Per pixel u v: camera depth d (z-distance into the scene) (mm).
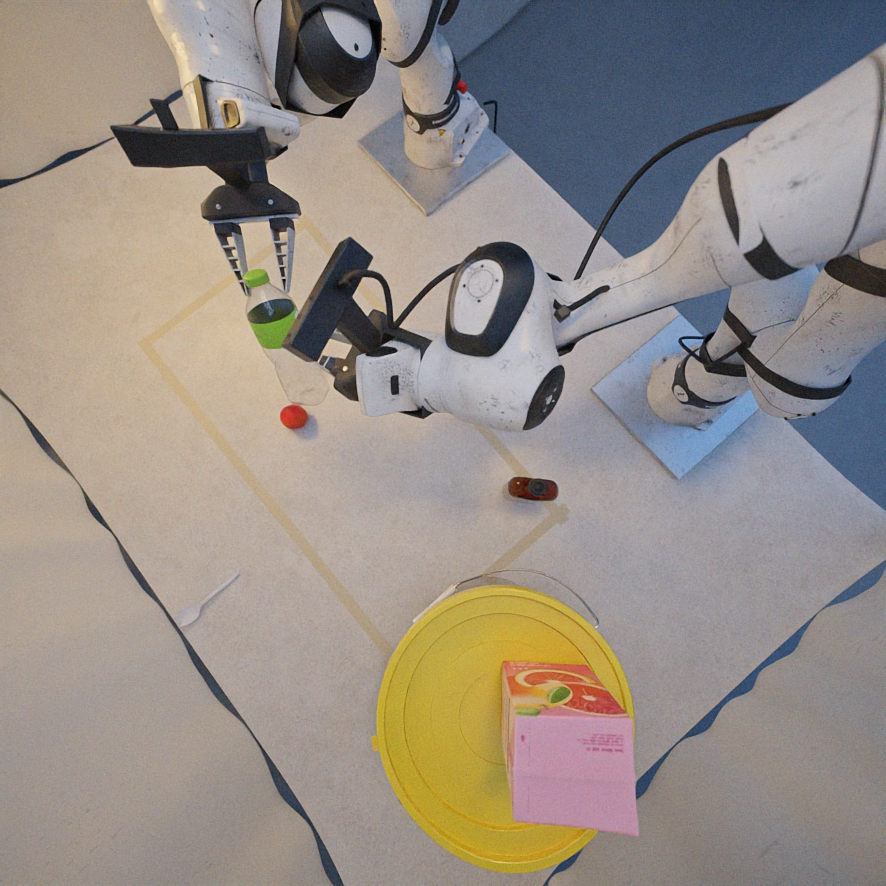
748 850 695
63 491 973
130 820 672
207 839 737
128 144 426
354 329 460
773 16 2109
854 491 968
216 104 482
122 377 1060
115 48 1090
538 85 2119
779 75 2072
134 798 690
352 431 1022
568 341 522
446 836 546
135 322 1082
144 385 1055
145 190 1140
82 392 1057
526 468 997
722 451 990
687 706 908
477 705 579
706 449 974
